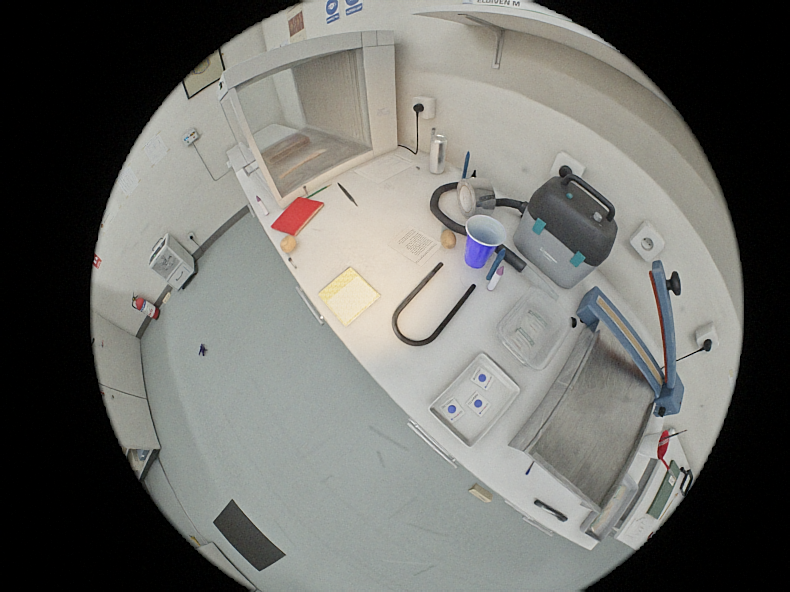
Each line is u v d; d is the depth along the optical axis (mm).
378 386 1269
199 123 748
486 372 434
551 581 482
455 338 470
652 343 456
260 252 1688
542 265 516
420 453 1107
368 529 867
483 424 392
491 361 425
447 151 720
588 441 302
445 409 404
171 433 901
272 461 1012
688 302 293
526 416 398
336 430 1146
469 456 368
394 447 1120
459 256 558
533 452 293
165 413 967
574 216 361
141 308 1081
